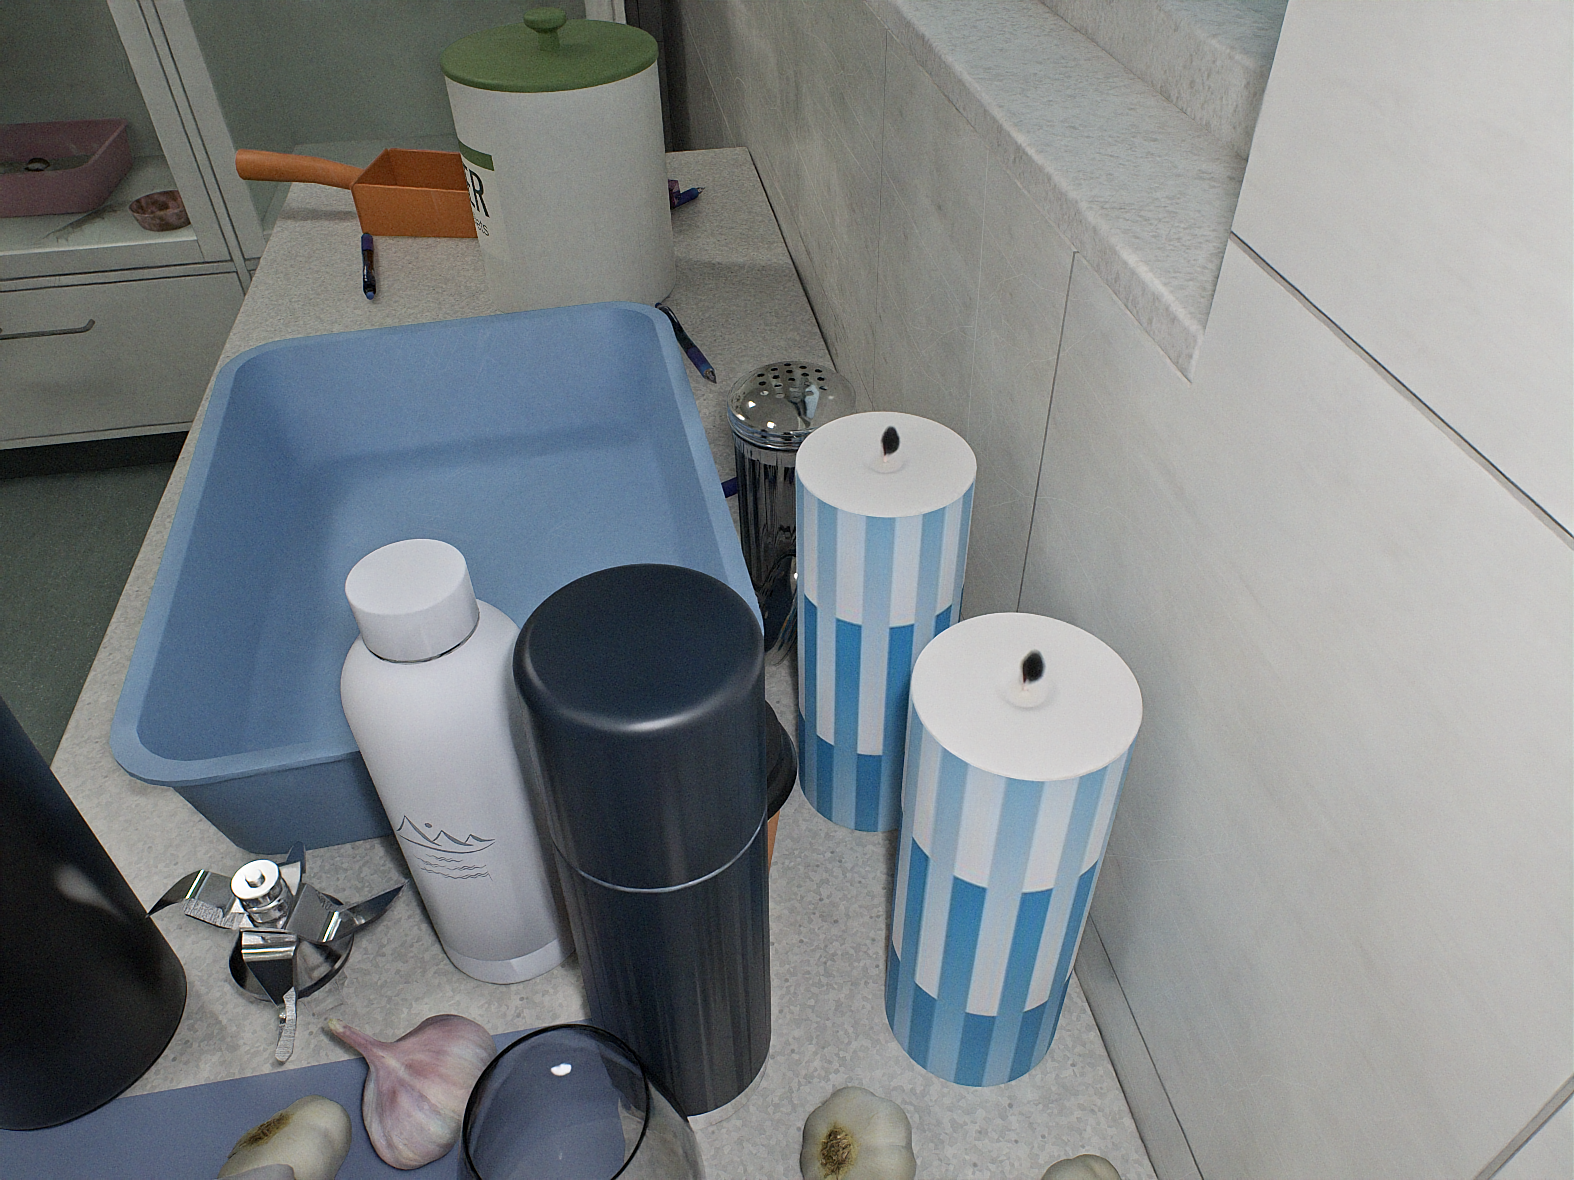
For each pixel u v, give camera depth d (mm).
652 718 301
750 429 626
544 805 349
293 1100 476
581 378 841
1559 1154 233
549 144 869
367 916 454
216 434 699
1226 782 355
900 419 493
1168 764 396
